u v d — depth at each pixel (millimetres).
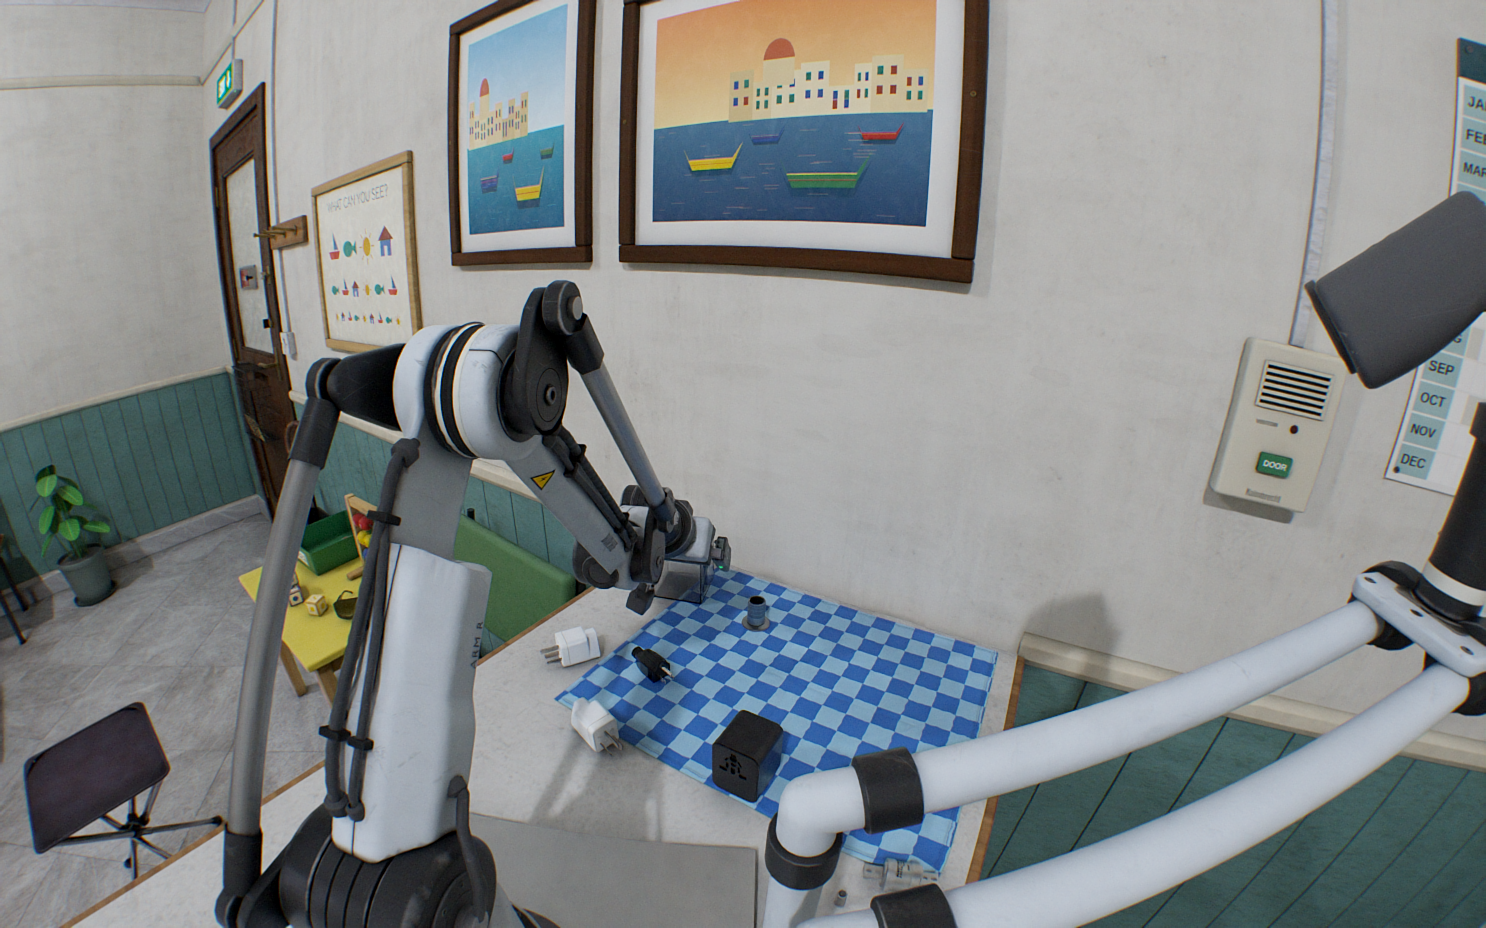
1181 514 573
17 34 1069
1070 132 519
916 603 798
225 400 2562
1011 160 563
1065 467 636
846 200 669
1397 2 273
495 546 1120
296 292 1667
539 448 296
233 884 156
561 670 670
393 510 226
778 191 710
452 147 995
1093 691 682
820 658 713
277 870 173
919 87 578
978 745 142
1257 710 549
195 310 2307
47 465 1718
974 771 136
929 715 614
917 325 682
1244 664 143
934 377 691
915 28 554
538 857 411
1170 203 488
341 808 180
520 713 595
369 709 194
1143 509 597
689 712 616
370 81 1124
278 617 197
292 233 1536
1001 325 629
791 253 717
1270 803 98
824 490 822
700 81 711
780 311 773
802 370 783
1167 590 603
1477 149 272
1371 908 479
